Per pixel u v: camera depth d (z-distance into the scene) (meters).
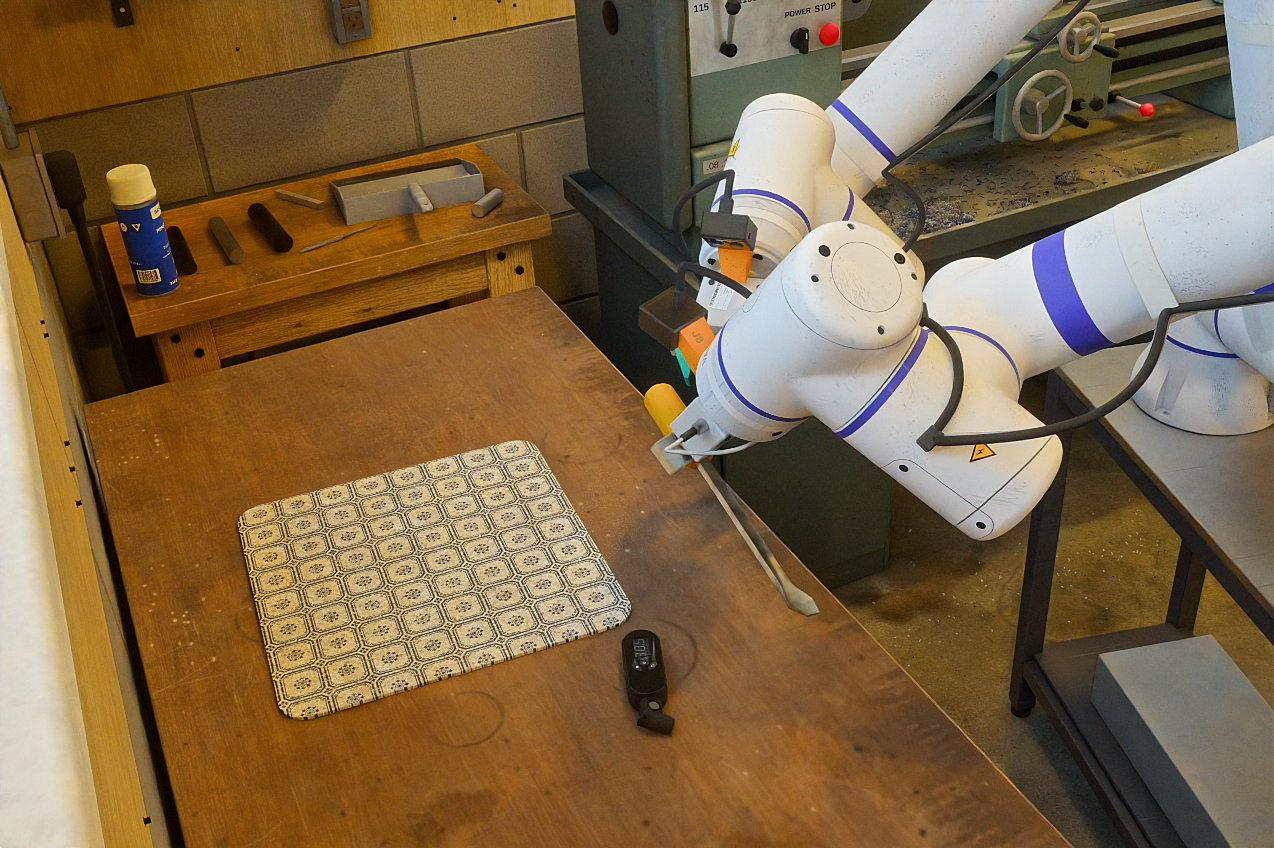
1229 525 1.619
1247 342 1.621
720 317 1.234
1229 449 1.751
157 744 1.314
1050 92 2.399
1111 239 0.993
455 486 1.481
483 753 1.149
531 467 1.503
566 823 1.080
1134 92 2.582
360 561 1.378
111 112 2.305
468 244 2.254
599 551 1.374
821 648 1.233
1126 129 2.699
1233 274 0.956
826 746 1.132
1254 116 1.415
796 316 0.921
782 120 1.312
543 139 2.678
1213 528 1.616
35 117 2.256
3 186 1.623
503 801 1.103
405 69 2.492
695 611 1.287
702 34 2.059
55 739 0.352
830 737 1.140
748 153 1.300
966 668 2.441
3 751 0.349
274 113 2.426
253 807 1.114
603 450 1.530
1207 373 1.757
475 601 1.314
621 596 1.306
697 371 1.072
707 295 1.251
